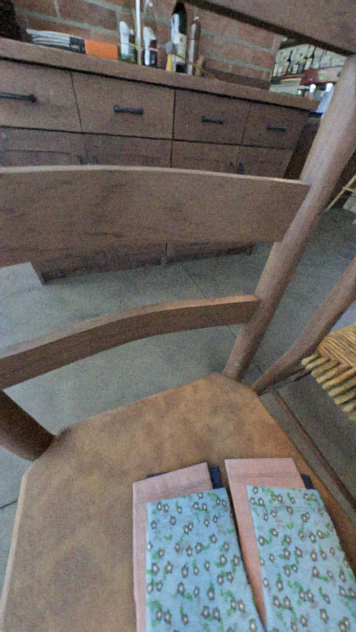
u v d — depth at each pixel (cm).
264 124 98.3
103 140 80.6
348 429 74.9
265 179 15.8
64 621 17.9
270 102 90.9
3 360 16.5
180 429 29.7
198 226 17.0
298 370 67.3
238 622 18.1
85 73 67.2
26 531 21.4
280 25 11.0
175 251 132.4
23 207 11.6
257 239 19.5
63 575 19.6
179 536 21.5
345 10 11.2
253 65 112.8
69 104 70.6
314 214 17.9
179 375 84.4
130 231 15.4
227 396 33.8
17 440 22.0
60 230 13.3
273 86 357.0
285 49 326.1
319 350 42.2
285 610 18.8
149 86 74.8
